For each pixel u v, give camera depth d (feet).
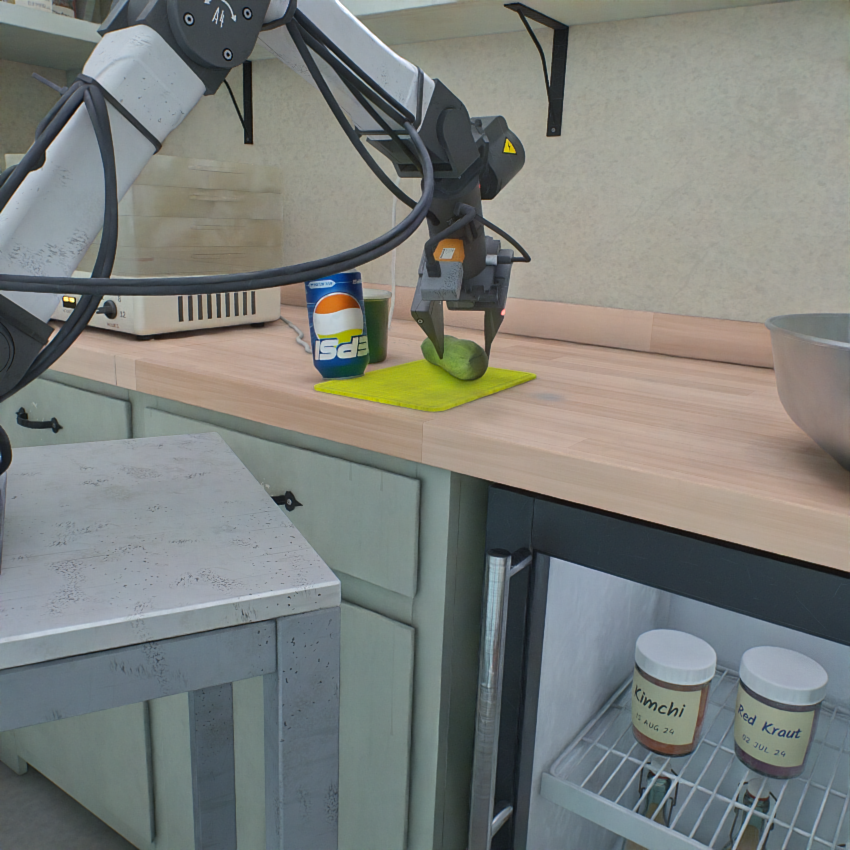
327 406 2.603
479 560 2.740
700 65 3.526
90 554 1.533
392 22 3.899
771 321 2.137
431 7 3.591
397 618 2.731
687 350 3.737
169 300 3.633
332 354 2.820
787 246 3.456
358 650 2.812
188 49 1.688
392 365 3.267
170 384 3.069
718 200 3.586
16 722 1.271
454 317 4.464
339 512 2.740
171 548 1.575
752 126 3.449
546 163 4.034
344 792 3.000
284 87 4.951
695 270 3.702
